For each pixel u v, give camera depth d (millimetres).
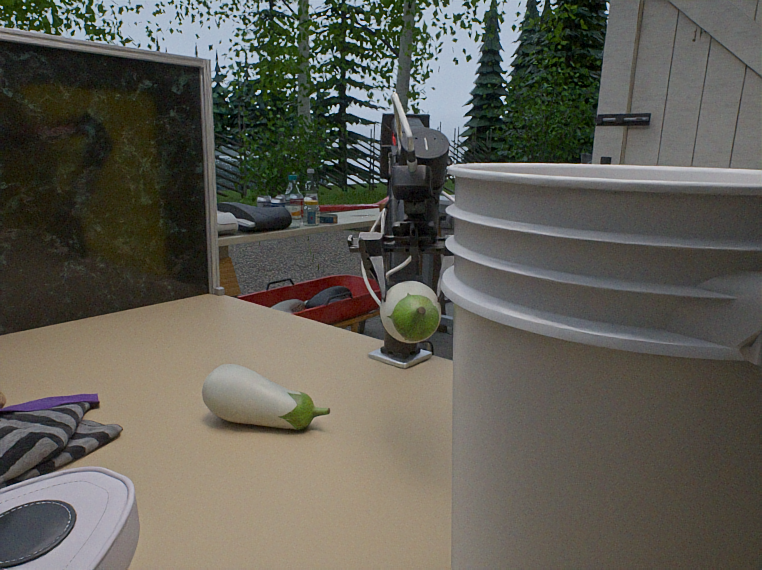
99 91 1244
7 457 674
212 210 1473
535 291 390
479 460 462
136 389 943
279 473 717
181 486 687
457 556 523
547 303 386
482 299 426
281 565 564
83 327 1237
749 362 357
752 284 337
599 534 402
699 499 381
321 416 866
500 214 403
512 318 396
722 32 1832
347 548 590
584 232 361
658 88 2011
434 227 754
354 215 3002
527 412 413
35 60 1147
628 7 2030
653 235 345
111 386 952
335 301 2790
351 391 955
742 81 1828
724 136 1881
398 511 650
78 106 1217
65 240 1240
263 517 634
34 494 488
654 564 396
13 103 1130
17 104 1136
